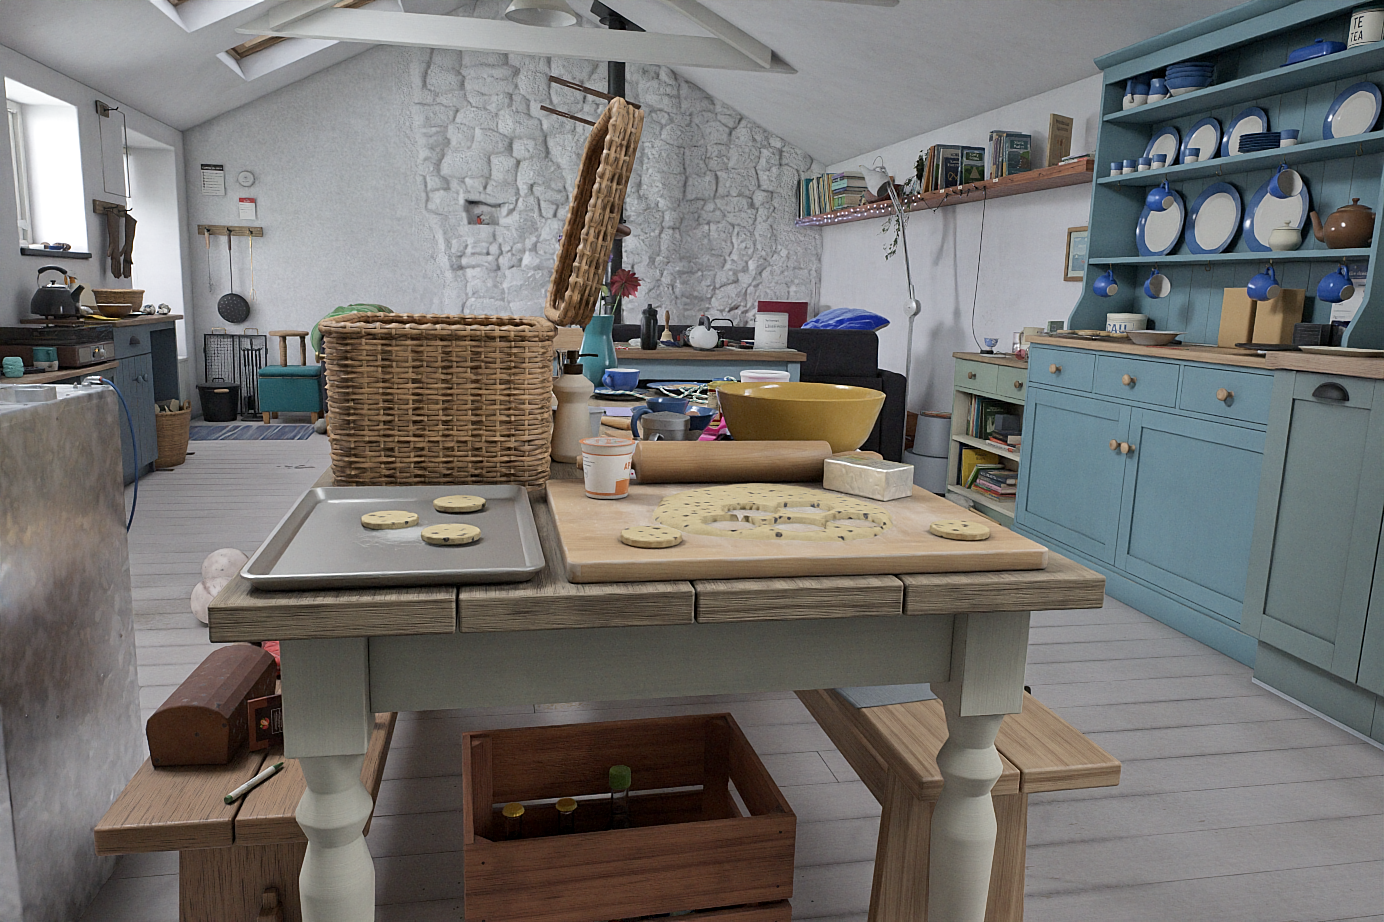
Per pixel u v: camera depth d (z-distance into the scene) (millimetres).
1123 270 3942
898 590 956
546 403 1320
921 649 1071
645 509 1138
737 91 7005
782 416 1401
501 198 7264
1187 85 3422
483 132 7140
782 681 1046
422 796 1975
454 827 1866
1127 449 3297
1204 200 3555
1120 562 3391
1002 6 4122
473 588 897
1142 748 2280
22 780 1396
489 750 1470
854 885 1721
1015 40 4338
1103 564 3486
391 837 1827
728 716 1550
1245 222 3344
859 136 6610
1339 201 3009
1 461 1340
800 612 940
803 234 7745
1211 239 3518
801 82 6183
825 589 941
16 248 4418
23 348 4006
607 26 7080
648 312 4147
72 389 1629
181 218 6788
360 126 7044
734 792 2027
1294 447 2487
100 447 1643
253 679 1266
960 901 1117
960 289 5500
